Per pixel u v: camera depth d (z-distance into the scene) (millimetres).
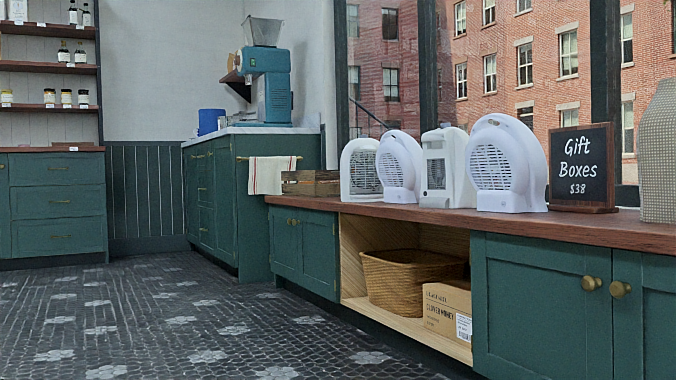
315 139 3382
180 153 4647
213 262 4013
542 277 1251
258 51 3414
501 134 1432
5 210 3814
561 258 1191
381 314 2015
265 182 3182
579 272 1149
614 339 1078
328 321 2359
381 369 1774
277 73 3475
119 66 4450
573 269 1162
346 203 2106
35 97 4205
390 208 1803
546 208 1466
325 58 3325
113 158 4438
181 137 4652
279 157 3221
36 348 2087
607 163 1370
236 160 3185
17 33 4117
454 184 1675
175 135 4632
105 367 1859
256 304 2699
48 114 4241
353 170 2161
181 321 2420
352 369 1781
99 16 4386
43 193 3912
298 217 2632
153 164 4561
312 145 3375
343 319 2358
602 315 1101
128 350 2035
